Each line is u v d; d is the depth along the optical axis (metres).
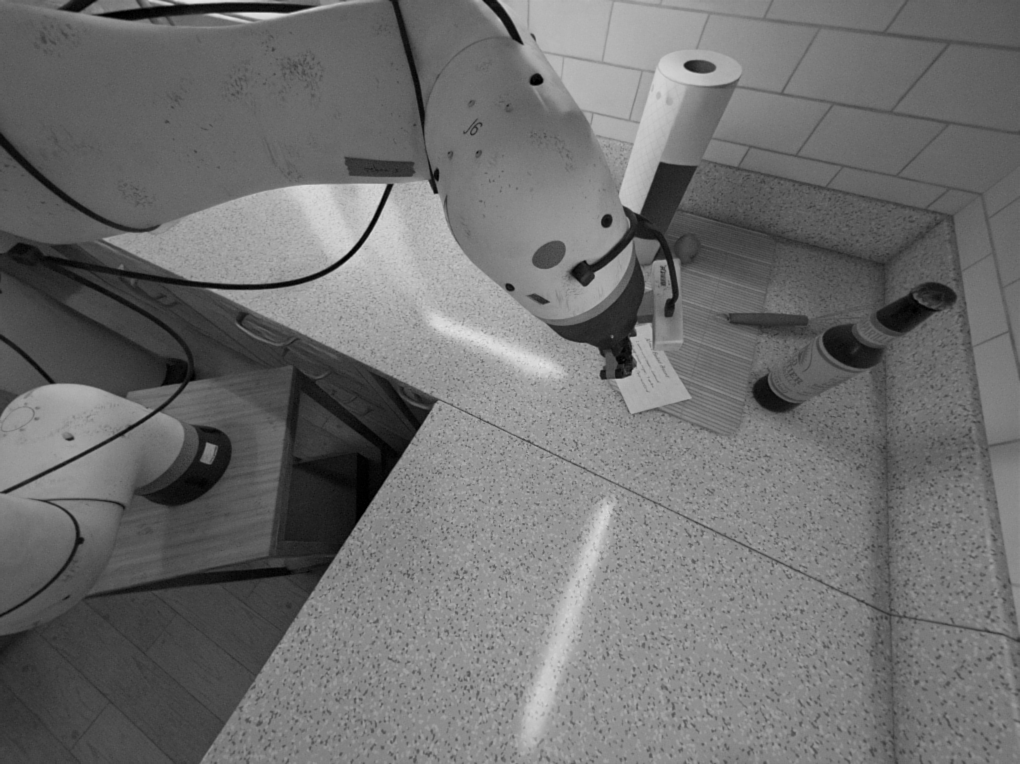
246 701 0.364
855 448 0.478
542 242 0.179
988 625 0.310
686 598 0.398
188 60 0.195
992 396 0.393
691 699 0.357
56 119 0.185
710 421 0.496
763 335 0.571
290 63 0.202
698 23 0.509
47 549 0.341
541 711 0.355
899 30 0.439
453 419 0.511
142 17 0.227
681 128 0.449
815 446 0.480
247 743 0.349
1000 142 0.475
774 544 0.423
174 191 0.227
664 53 0.551
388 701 0.361
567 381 0.537
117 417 0.487
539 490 0.459
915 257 0.573
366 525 0.443
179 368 1.548
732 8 0.484
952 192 0.533
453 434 0.499
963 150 0.494
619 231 0.216
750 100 0.550
